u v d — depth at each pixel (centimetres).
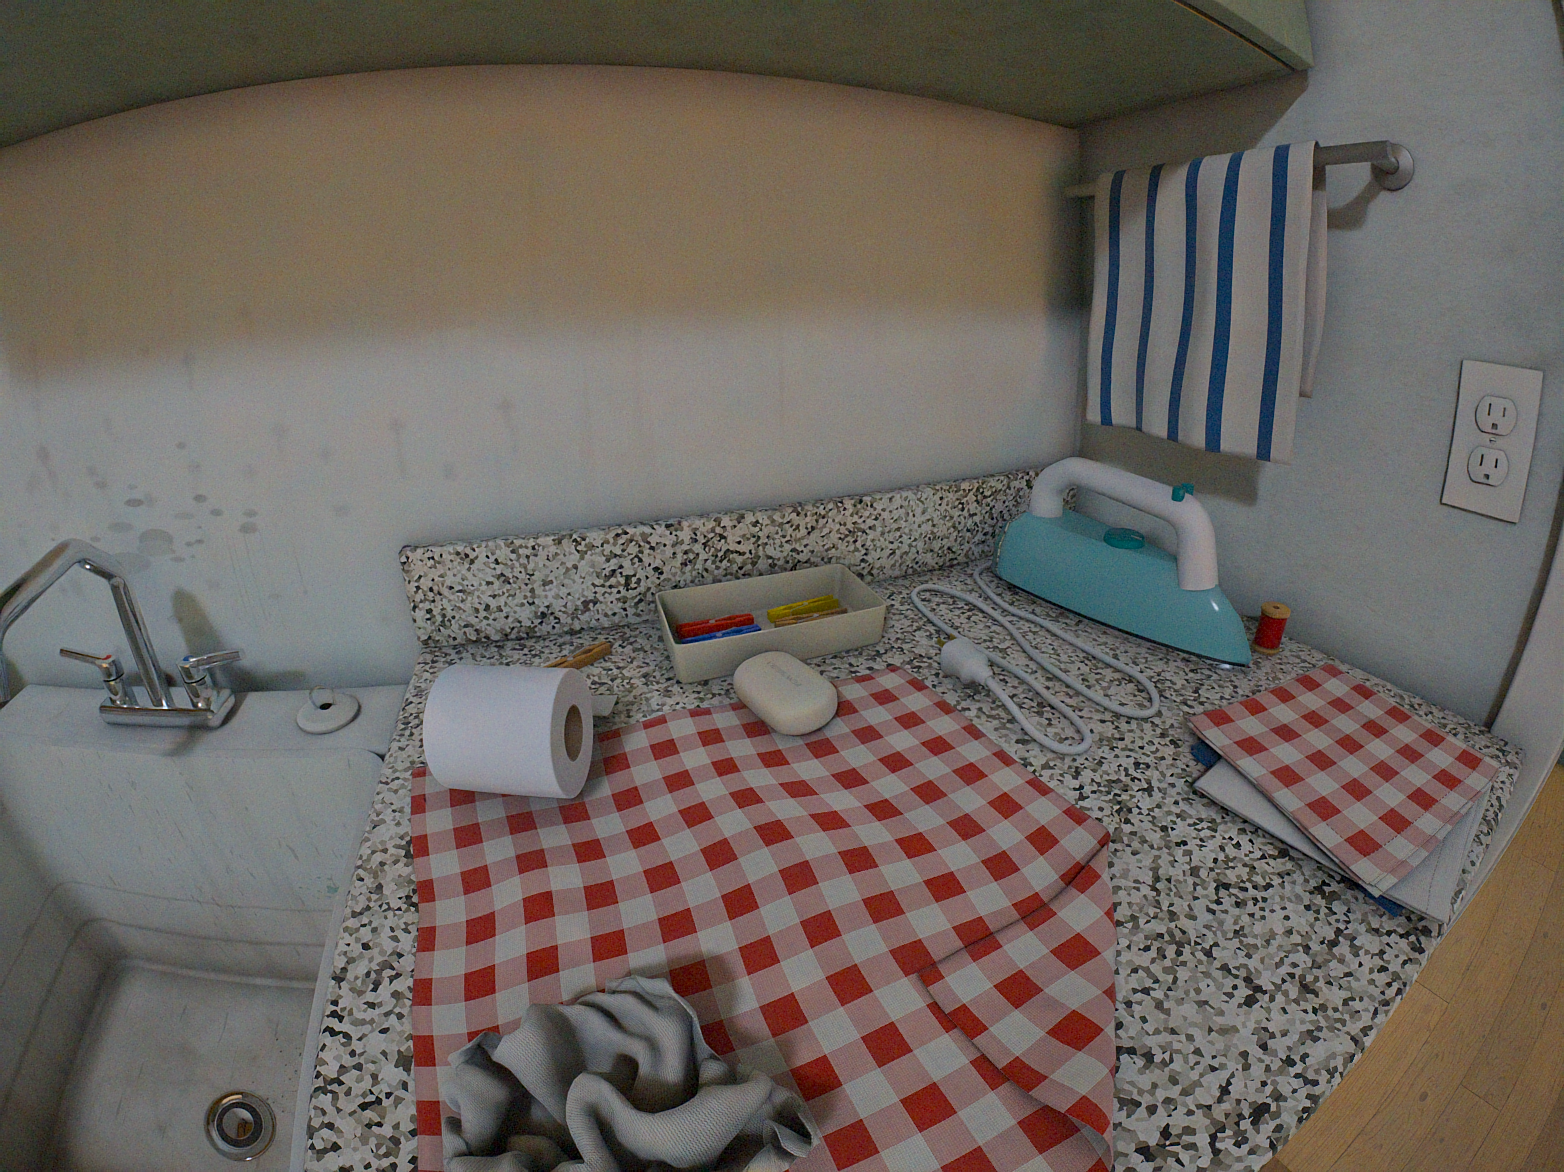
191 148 37.0
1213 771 30.1
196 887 33.5
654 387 55.1
